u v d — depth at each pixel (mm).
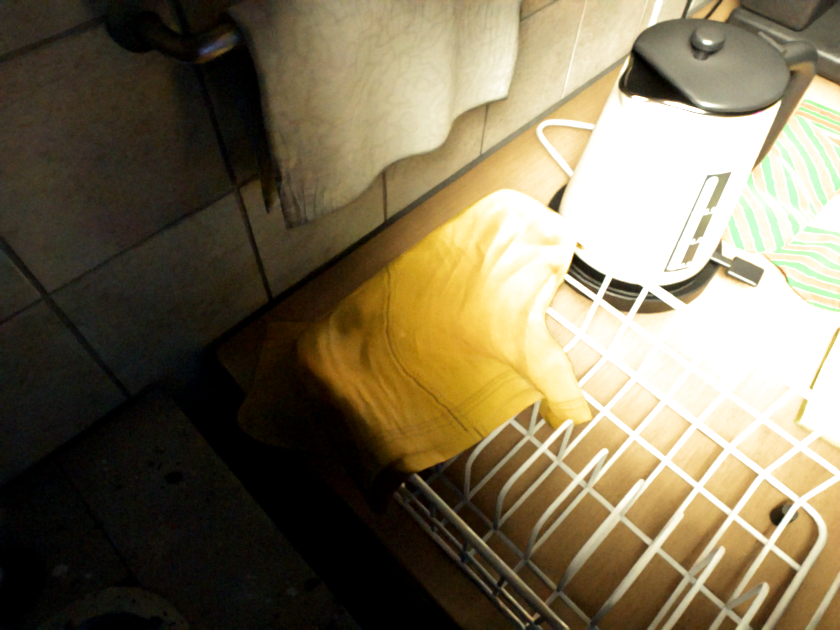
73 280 420
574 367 562
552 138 743
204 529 475
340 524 598
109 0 325
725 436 526
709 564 373
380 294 453
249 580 455
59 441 506
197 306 526
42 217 374
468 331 520
